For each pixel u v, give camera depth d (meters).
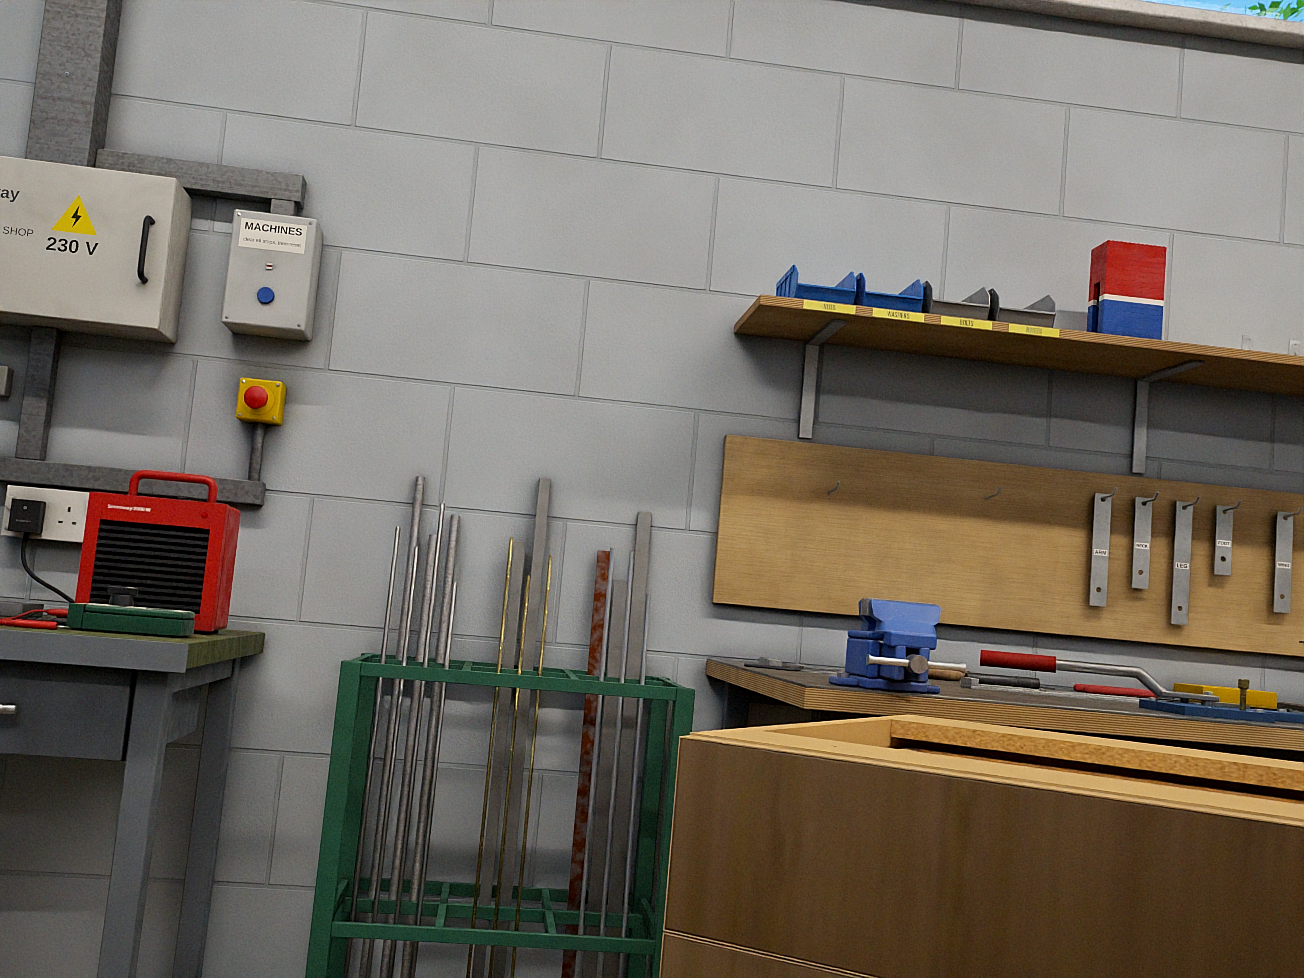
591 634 2.270
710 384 2.365
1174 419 2.468
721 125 2.410
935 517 2.374
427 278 2.320
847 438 2.388
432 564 2.249
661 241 2.377
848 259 2.417
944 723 1.436
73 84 2.201
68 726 1.684
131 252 2.140
